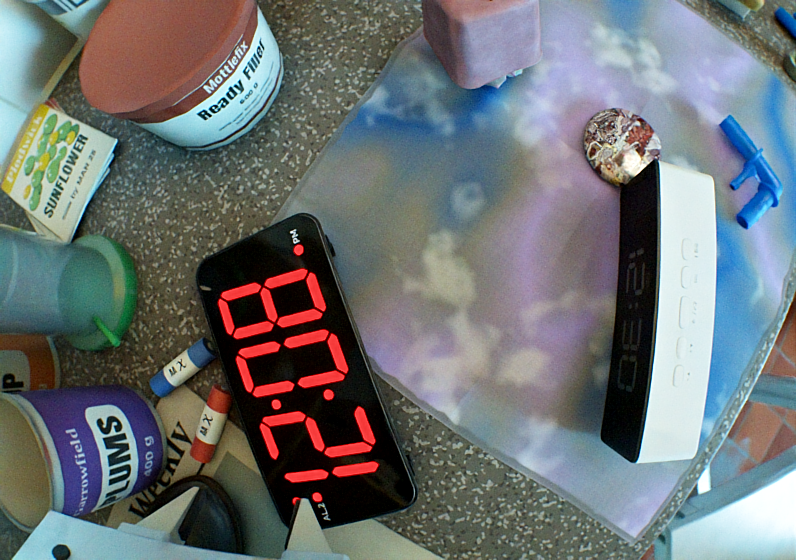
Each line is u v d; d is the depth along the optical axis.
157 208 0.285
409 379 0.255
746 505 0.318
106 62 0.208
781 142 0.238
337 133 0.273
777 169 0.238
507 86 0.263
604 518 0.234
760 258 0.235
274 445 0.234
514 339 0.251
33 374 0.254
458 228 0.260
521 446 0.245
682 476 0.230
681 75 0.251
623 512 0.233
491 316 0.253
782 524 0.308
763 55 0.245
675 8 0.256
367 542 0.248
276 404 0.235
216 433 0.254
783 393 0.558
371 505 0.222
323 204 0.270
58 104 0.308
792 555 0.299
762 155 0.240
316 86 0.279
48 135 0.295
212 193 0.281
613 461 0.237
